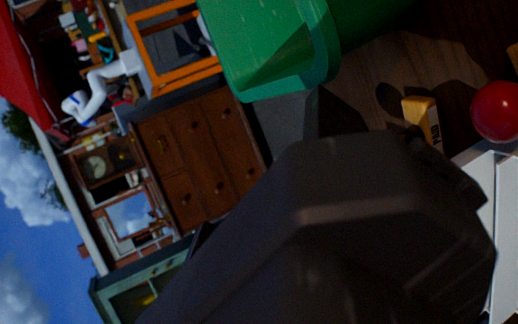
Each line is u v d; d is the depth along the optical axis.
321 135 0.113
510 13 0.231
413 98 0.332
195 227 2.840
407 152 0.083
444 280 0.079
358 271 0.074
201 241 0.174
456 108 0.309
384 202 0.070
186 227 2.819
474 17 0.258
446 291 0.081
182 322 0.091
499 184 0.220
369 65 0.387
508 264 0.253
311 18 0.246
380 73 0.378
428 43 0.307
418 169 0.079
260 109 2.900
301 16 0.446
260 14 0.436
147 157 2.711
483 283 0.079
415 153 0.085
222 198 2.891
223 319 0.080
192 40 3.734
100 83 2.182
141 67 2.198
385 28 0.288
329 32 0.246
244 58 0.436
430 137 0.326
